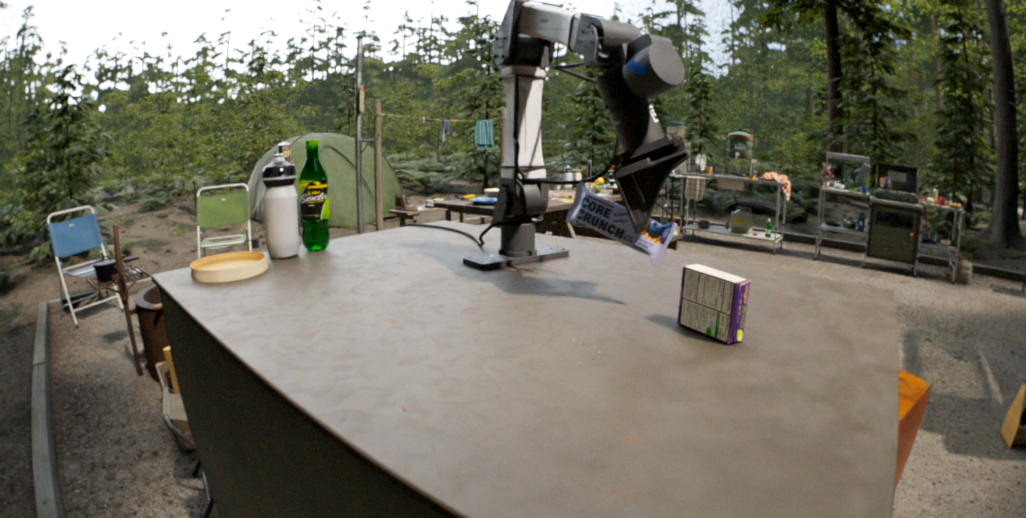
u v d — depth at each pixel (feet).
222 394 2.038
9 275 11.375
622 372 1.608
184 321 2.309
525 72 2.778
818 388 1.409
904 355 8.646
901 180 15.881
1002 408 5.797
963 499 4.093
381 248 3.472
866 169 16.703
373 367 1.622
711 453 1.133
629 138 2.091
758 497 0.944
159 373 6.142
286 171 3.038
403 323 2.038
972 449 5.015
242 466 2.117
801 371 1.540
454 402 1.415
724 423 1.266
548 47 2.800
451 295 2.423
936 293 12.923
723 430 1.232
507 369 1.637
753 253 18.662
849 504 0.858
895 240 15.321
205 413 2.418
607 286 2.587
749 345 1.789
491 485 1.044
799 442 1.132
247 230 13.915
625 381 1.544
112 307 11.198
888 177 16.233
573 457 1.151
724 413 1.318
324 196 3.315
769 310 2.180
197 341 2.175
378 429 1.252
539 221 15.978
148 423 6.143
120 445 5.411
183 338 2.411
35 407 5.099
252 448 1.902
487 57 34.248
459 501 0.986
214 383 2.101
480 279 2.706
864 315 2.055
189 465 5.383
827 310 2.150
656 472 1.076
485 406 1.396
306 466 1.511
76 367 7.432
